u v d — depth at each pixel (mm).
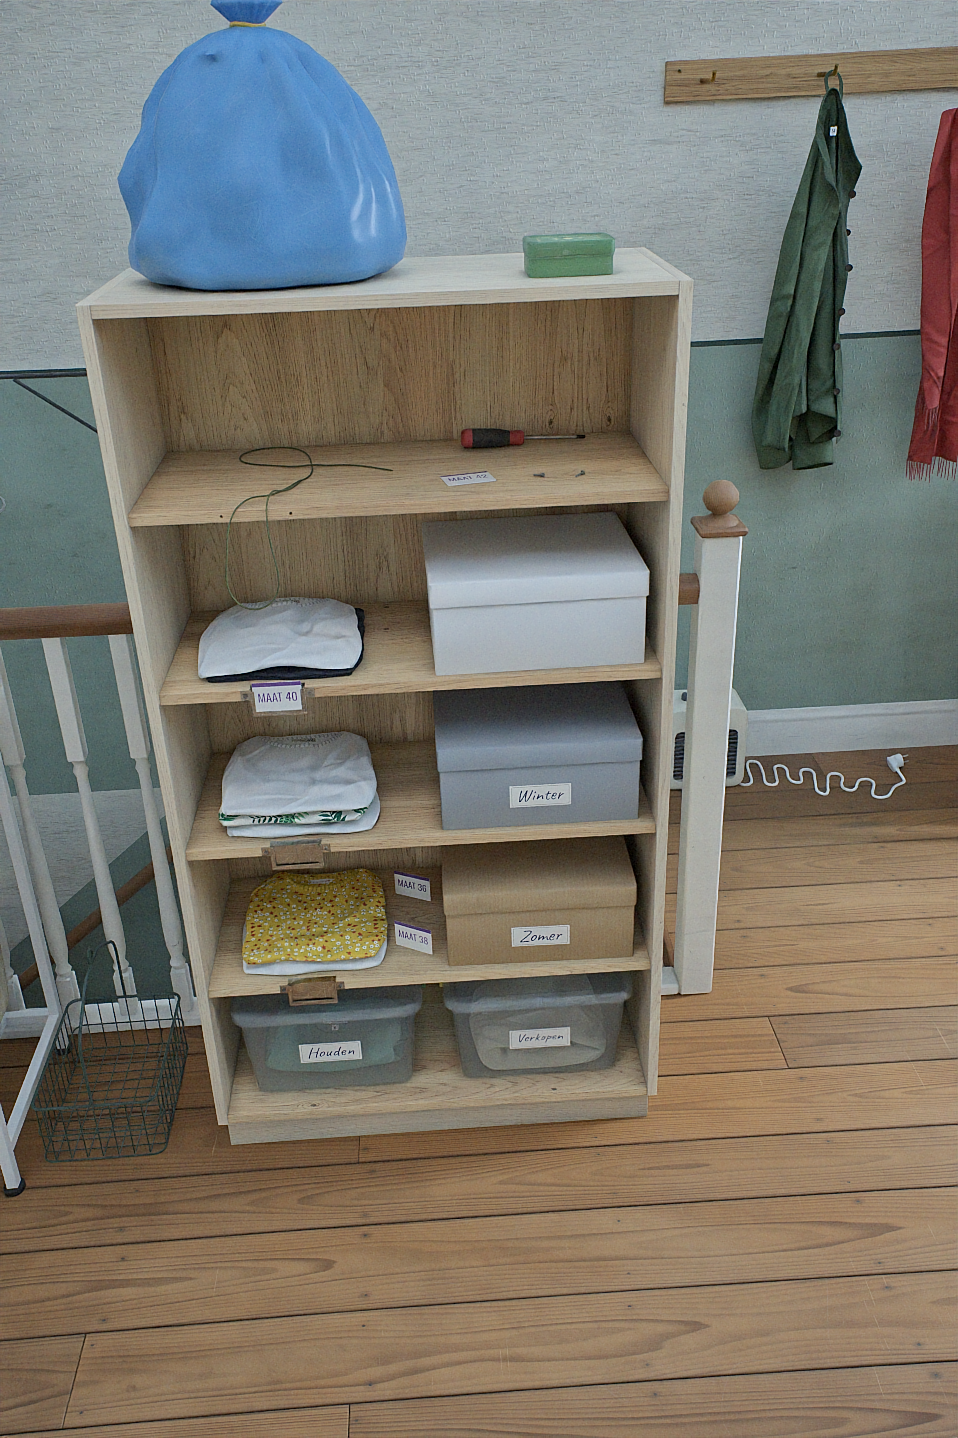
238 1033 2419
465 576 1857
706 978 2636
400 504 1761
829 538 3297
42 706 3388
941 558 3343
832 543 3304
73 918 3710
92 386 1651
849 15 2748
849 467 3212
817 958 2752
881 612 3405
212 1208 2195
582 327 1990
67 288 2907
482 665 1899
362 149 1654
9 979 2562
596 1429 1820
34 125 2752
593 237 1713
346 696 2265
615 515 2091
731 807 3327
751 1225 2125
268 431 2037
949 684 3520
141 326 1911
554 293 1633
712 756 2387
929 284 2916
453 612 1856
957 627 3439
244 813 2009
